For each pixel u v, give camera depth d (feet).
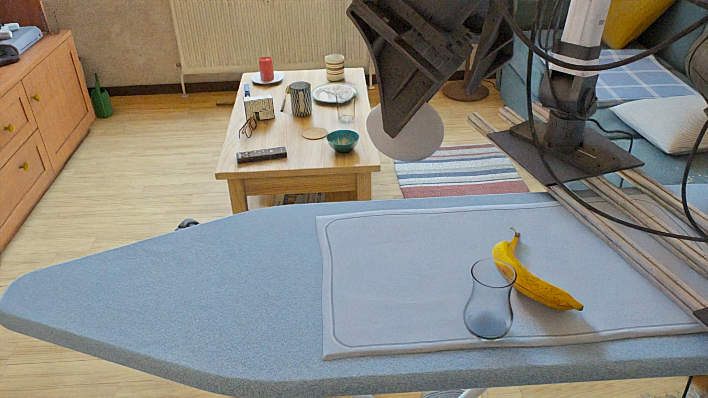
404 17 1.631
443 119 10.654
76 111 9.842
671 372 2.259
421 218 3.064
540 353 2.290
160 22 11.279
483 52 1.965
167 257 2.860
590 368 2.236
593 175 3.231
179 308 2.559
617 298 2.528
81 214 8.408
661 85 7.927
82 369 6.020
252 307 2.551
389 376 2.223
